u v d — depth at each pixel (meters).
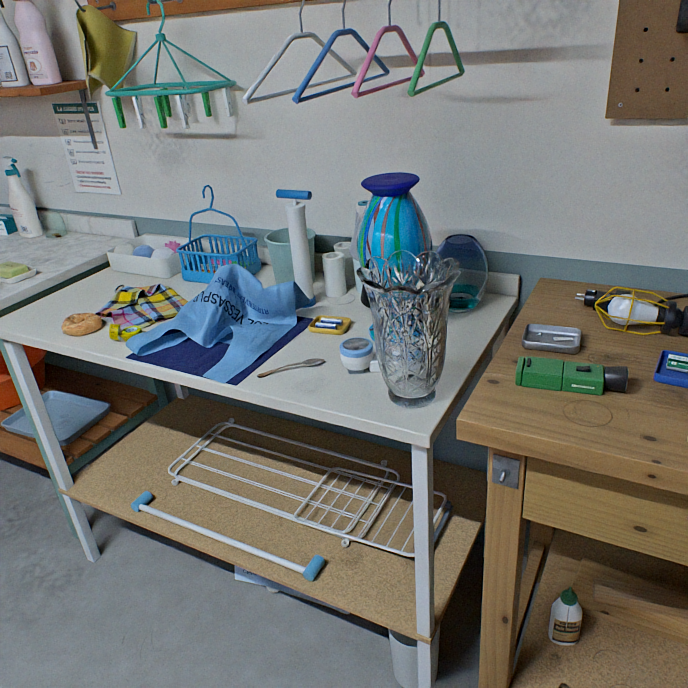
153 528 1.613
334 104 1.443
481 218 1.397
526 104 1.243
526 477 0.987
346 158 1.492
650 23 1.064
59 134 1.935
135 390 2.244
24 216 2.029
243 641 1.628
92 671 1.585
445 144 1.359
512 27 1.192
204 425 2.011
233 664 1.572
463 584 1.734
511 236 1.383
